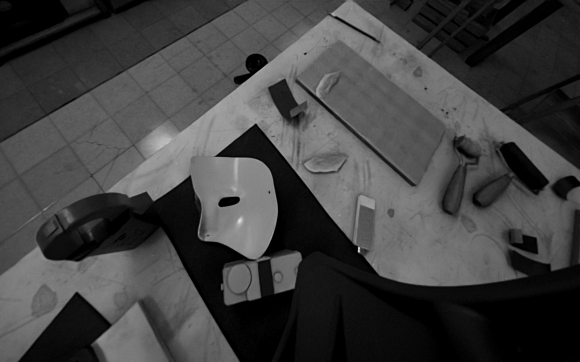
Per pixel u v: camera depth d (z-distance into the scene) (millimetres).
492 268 481
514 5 2173
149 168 454
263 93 576
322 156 518
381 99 614
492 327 50
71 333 335
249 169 462
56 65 1367
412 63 719
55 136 1194
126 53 1485
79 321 342
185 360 344
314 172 508
